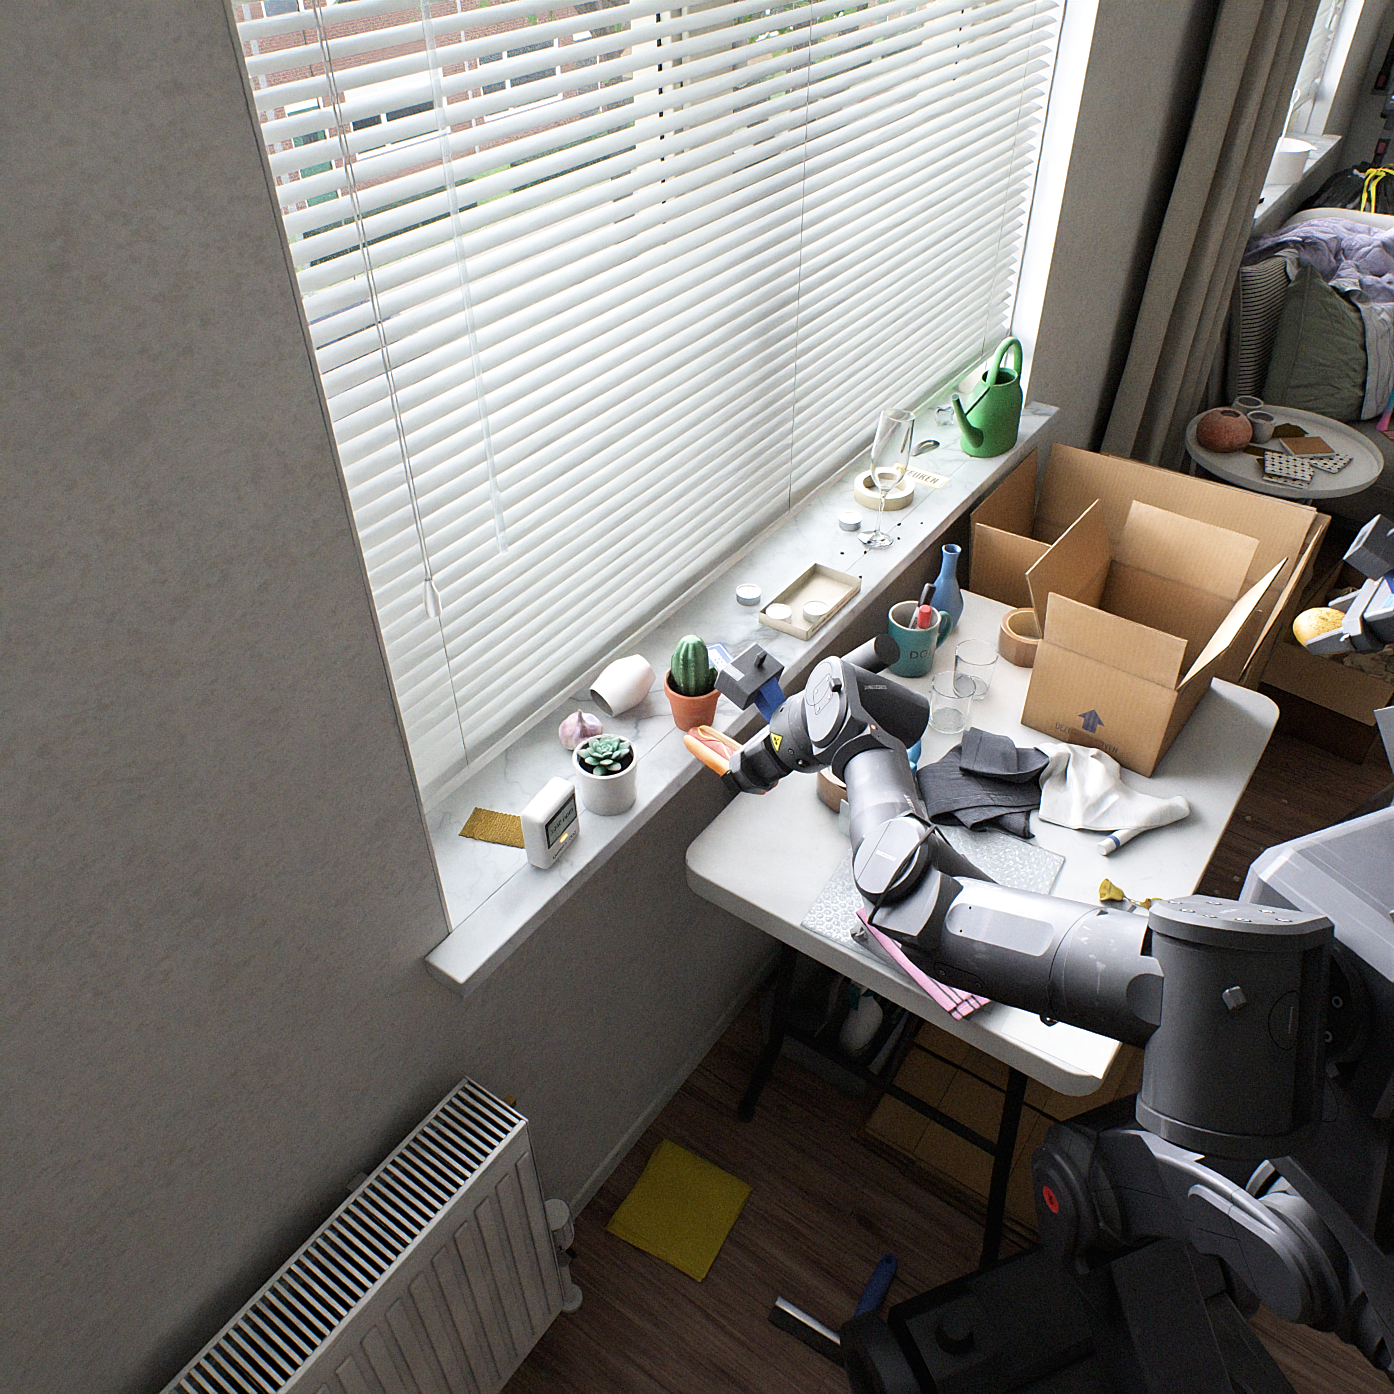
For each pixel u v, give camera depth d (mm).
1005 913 855
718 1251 1804
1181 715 1613
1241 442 2766
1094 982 774
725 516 1559
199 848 916
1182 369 2697
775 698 1279
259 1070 1078
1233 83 2243
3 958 804
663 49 1129
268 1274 1213
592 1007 1631
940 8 1545
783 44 1270
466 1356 1384
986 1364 1490
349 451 983
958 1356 1493
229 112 714
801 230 1437
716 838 1527
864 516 1938
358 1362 1170
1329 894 778
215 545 823
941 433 2172
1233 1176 1101
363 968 1153
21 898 798
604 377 1244
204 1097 1029
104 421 721
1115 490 2150
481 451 1117
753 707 1565
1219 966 707
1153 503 2121
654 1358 1690
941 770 1590
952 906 893
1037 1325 1541
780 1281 1774
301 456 857
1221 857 2443
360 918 1119
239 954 998
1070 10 1833
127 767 831
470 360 1072
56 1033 866
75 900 836
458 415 1080
